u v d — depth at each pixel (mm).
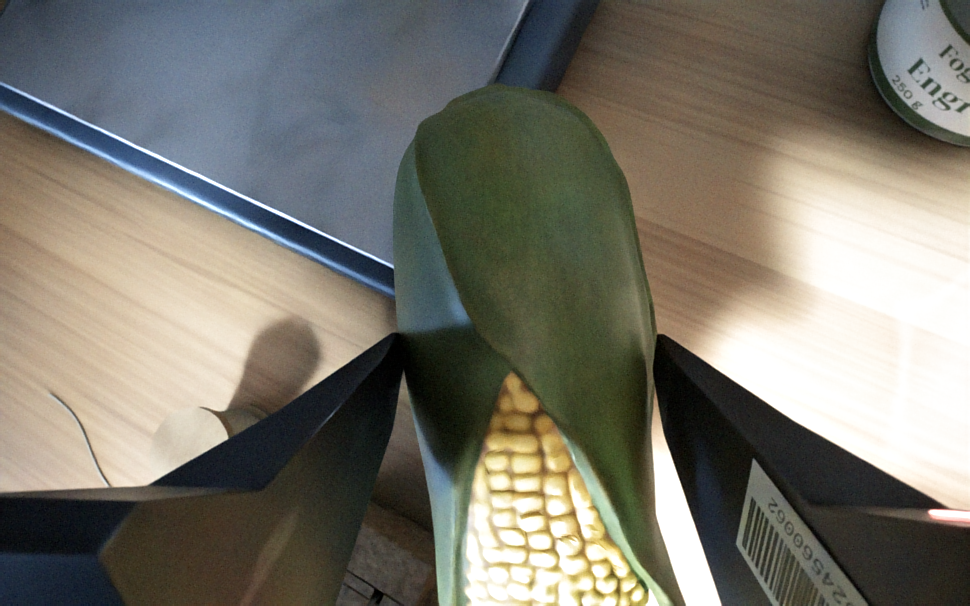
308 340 230
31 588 51
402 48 203
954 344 187
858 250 197
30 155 274
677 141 215
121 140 221
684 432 105
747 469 83
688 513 194
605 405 105
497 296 104
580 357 104
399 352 127
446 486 110
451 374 108
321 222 198
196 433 196
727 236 206
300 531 84
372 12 208
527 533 103
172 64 221
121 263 254
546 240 107
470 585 111
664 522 195
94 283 255
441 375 110
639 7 227
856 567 61
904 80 185
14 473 246
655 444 199
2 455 249
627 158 218
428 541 197
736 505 87
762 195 206
